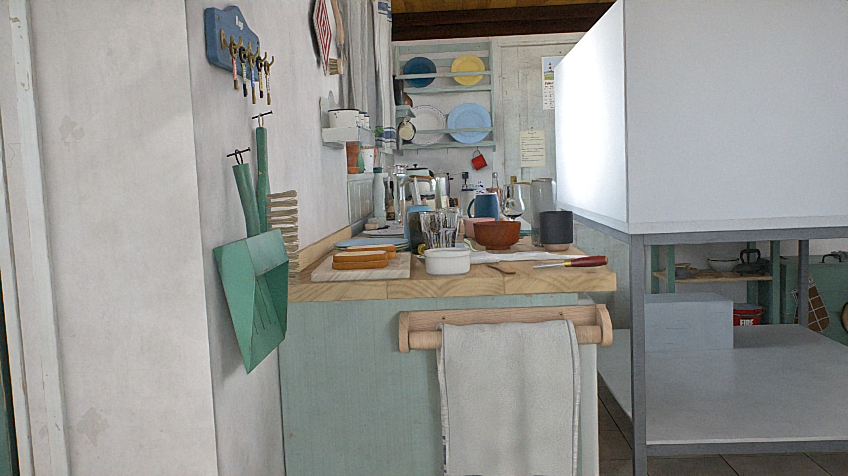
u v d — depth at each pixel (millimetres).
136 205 1036
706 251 4194
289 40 1635
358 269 1429
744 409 2503
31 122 1020
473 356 1323
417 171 3808
